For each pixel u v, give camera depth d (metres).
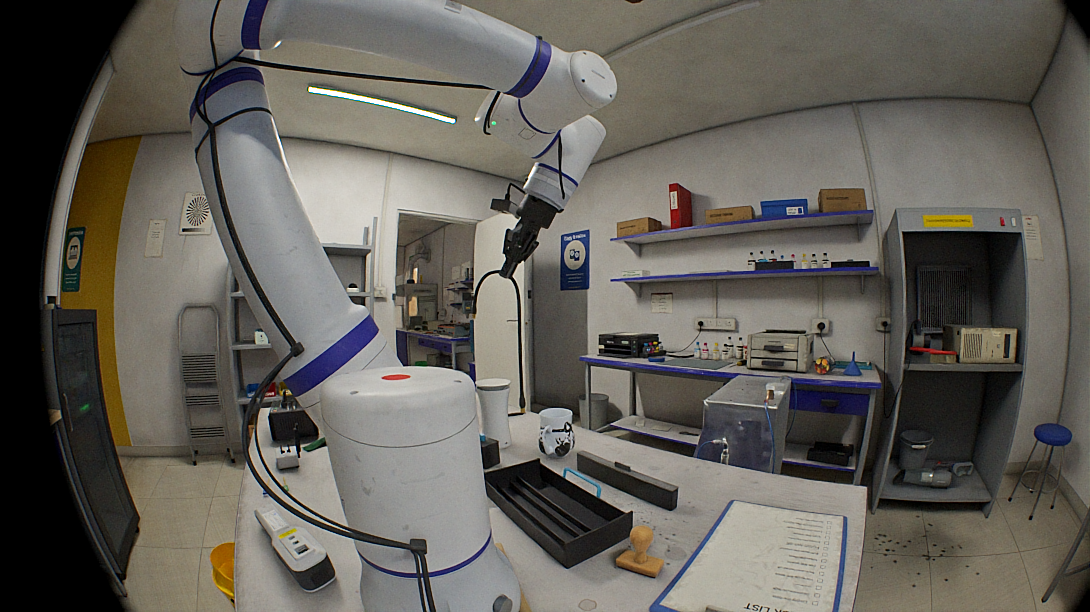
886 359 1.736
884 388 1.605
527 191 0.651
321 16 0.187
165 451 0.945
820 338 2.047
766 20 1.198
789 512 0.487
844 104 1.772
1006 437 0.818
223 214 0.206
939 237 1.439
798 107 1.978
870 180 1.743
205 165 0.191
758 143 2.257
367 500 0.215
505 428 0.855
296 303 0.294
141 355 0.867
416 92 1.812
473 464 0.286
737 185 2.401
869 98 1.610
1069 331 0.678
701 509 0.549
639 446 0.871
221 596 0.390
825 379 1.502
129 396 0.701
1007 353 0.860
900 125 1.521
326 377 0.312
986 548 0.592
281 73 1.118
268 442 0.618
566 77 0.417
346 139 2.195
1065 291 0.706
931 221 1.125
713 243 2.560
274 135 0.267
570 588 0.359
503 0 1.145
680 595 0.333
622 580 0.376
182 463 1.018
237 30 0.119
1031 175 0.827
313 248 0.323
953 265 1.351
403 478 0.225
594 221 3.347
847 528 0.402
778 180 2.188
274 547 0.245
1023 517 0.558
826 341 2.019
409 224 5.321
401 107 1.893
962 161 1.244
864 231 1.812
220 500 0.953
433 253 5.968
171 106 0.648
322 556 0.270
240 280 0.257
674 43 1.512
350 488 0.216
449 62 0.329
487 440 0.751
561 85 0.424
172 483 0.765
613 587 0.362
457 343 4.101
